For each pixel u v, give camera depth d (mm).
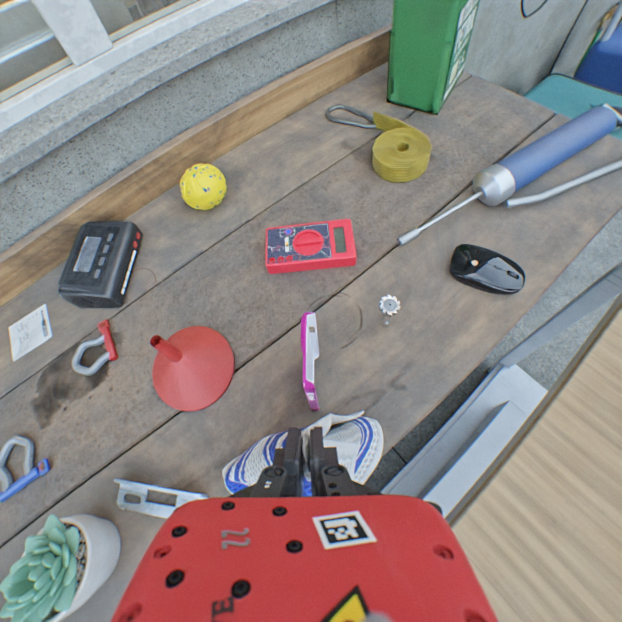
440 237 525
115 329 529
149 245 608
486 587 287
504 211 531
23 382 509
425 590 77
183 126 648
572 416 344
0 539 393
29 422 467
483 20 981
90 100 492
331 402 427
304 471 183
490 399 1008
